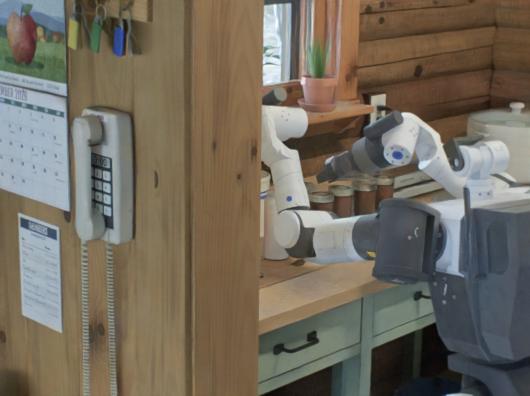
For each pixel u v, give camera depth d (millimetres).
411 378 3878
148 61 1851
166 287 1897
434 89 3796
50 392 2261
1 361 2384
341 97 3409
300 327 2584
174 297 1885
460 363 2242
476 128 3669
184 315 1875
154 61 1815
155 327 1966
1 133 2210
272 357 2532
